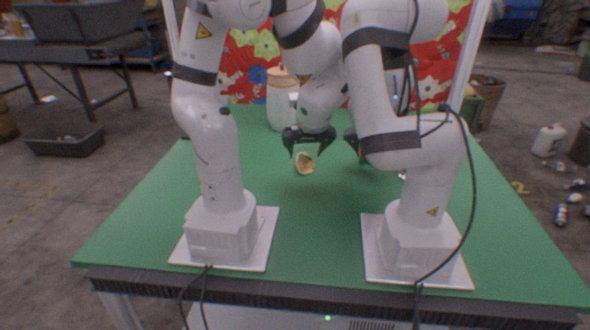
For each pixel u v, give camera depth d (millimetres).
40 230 1928
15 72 4811
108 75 4642
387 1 465
